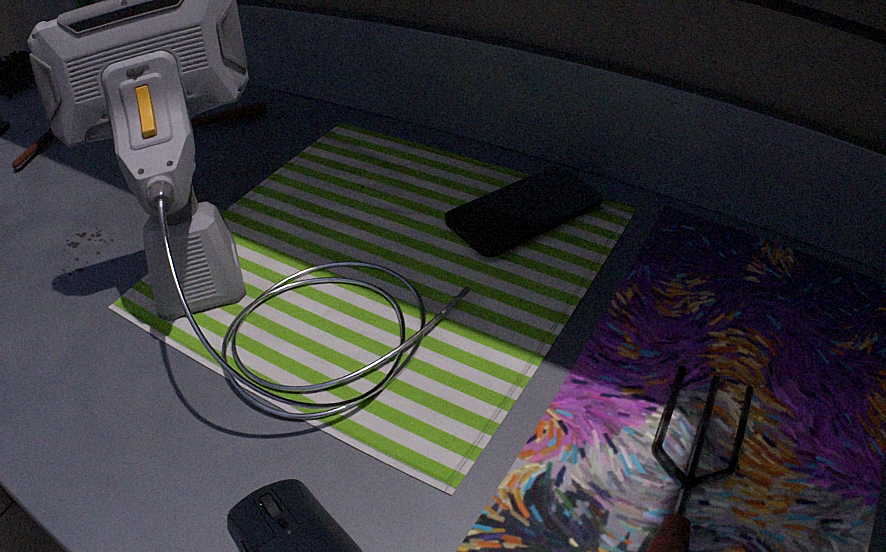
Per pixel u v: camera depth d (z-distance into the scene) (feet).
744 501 1.403
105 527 1.395
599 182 2.327
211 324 1.874
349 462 1.541
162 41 1.546
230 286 1.898
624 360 1.735
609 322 1.836
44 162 2.625
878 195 1.819
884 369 1.648
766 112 1.906
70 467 1.514
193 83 1.635
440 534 1.399
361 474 1.516
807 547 1.295
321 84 2.778
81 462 1.527
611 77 2.107
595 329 1.820
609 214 2.186
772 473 1.449
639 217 2.178
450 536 1.394
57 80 1.497
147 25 1.512
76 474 1.500
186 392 1.699
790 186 1.981
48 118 1.548
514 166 2.411
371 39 2.507
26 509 1.418
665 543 1.248
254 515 1.328
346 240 2.128
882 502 1.351
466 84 2.417
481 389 1.684
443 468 1.518
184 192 1.613
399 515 1.436
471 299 1.918
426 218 2.196
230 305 1.929
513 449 1.555
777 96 1.901
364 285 1.960
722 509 1.394
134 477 1.502
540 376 1.712
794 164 1.931
